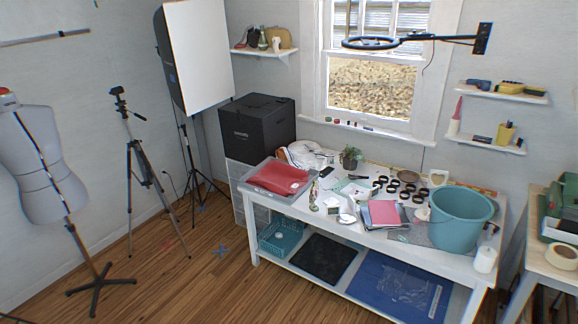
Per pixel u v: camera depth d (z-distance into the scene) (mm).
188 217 3071
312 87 2363
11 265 2215
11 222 2150
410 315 1935
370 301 2026
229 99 2926
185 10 1983
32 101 2075
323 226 1893
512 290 2234
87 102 2356
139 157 2309
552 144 1725
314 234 2548
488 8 1611
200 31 2117
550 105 1652
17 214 2167
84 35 2228
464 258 1552
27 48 1984
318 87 2366
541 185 1824
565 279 1300
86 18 2211
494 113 1808
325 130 2498
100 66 2368
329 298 2260
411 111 2111
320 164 2330
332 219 1829
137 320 2175
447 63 1806
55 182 1852
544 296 1803
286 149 2345
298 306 2216
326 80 2358
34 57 2024
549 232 1426
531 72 1633
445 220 1496
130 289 2392
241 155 2486
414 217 1785
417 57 1992
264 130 2247
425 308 1970
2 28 1812
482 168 1981
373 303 2013
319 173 2227
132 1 2440
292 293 2307
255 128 2265
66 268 2531
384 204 1831
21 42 1898
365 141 2348
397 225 1686
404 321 1904
